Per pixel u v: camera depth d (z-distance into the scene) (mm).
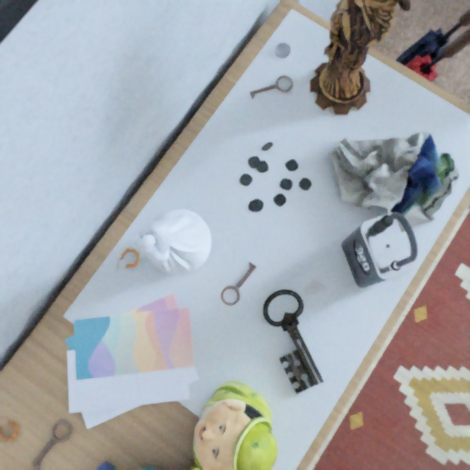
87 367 637
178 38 561
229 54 741
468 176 690
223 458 540
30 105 399
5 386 637
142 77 540
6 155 410
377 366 1404
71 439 623
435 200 668
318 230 675
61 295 661
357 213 680
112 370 636
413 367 1402
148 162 709
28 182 464
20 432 625
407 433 1366
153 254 545
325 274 663
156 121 647
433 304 1439
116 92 509
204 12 581
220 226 678
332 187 688
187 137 706
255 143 703
